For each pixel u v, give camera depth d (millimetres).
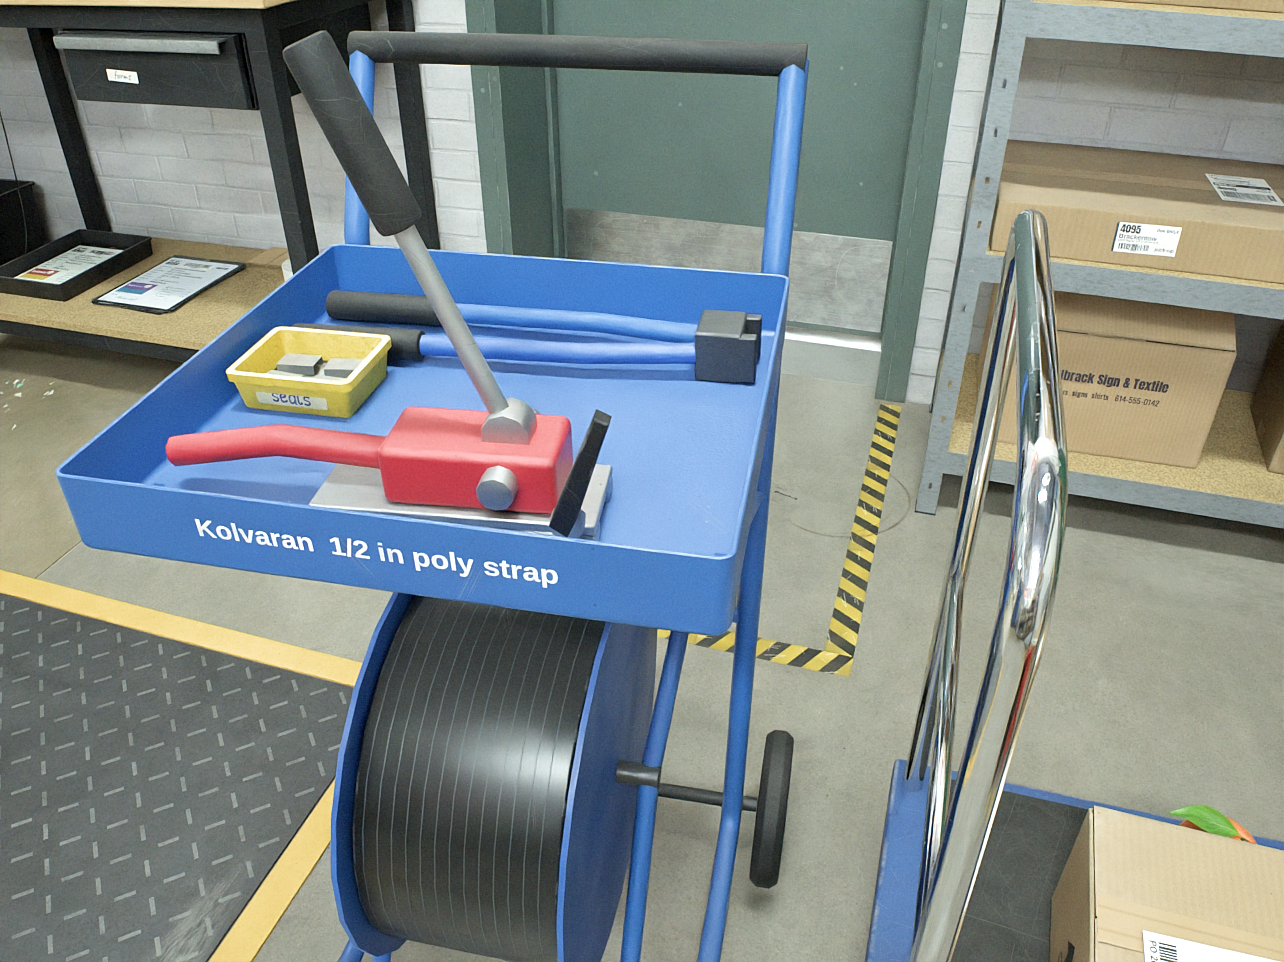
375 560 588
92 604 1759
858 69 2263
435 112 2323
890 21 2187
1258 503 1755
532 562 563
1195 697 1562
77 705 1557
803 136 2384
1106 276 1628
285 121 1832
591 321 856
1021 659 465
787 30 2264
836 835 1360
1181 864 935
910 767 1201
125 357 2577
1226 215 1577
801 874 1310
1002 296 859
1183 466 1843
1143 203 1622
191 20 1768
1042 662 1633
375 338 809
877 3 2175
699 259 2641
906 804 1204
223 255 2631
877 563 1852
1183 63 1803
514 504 624
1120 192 1668
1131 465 1852
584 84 2479
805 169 2426
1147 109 1864
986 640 1678
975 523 989
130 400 2386
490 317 876
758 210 2520
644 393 799
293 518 583
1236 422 1981
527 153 2434
